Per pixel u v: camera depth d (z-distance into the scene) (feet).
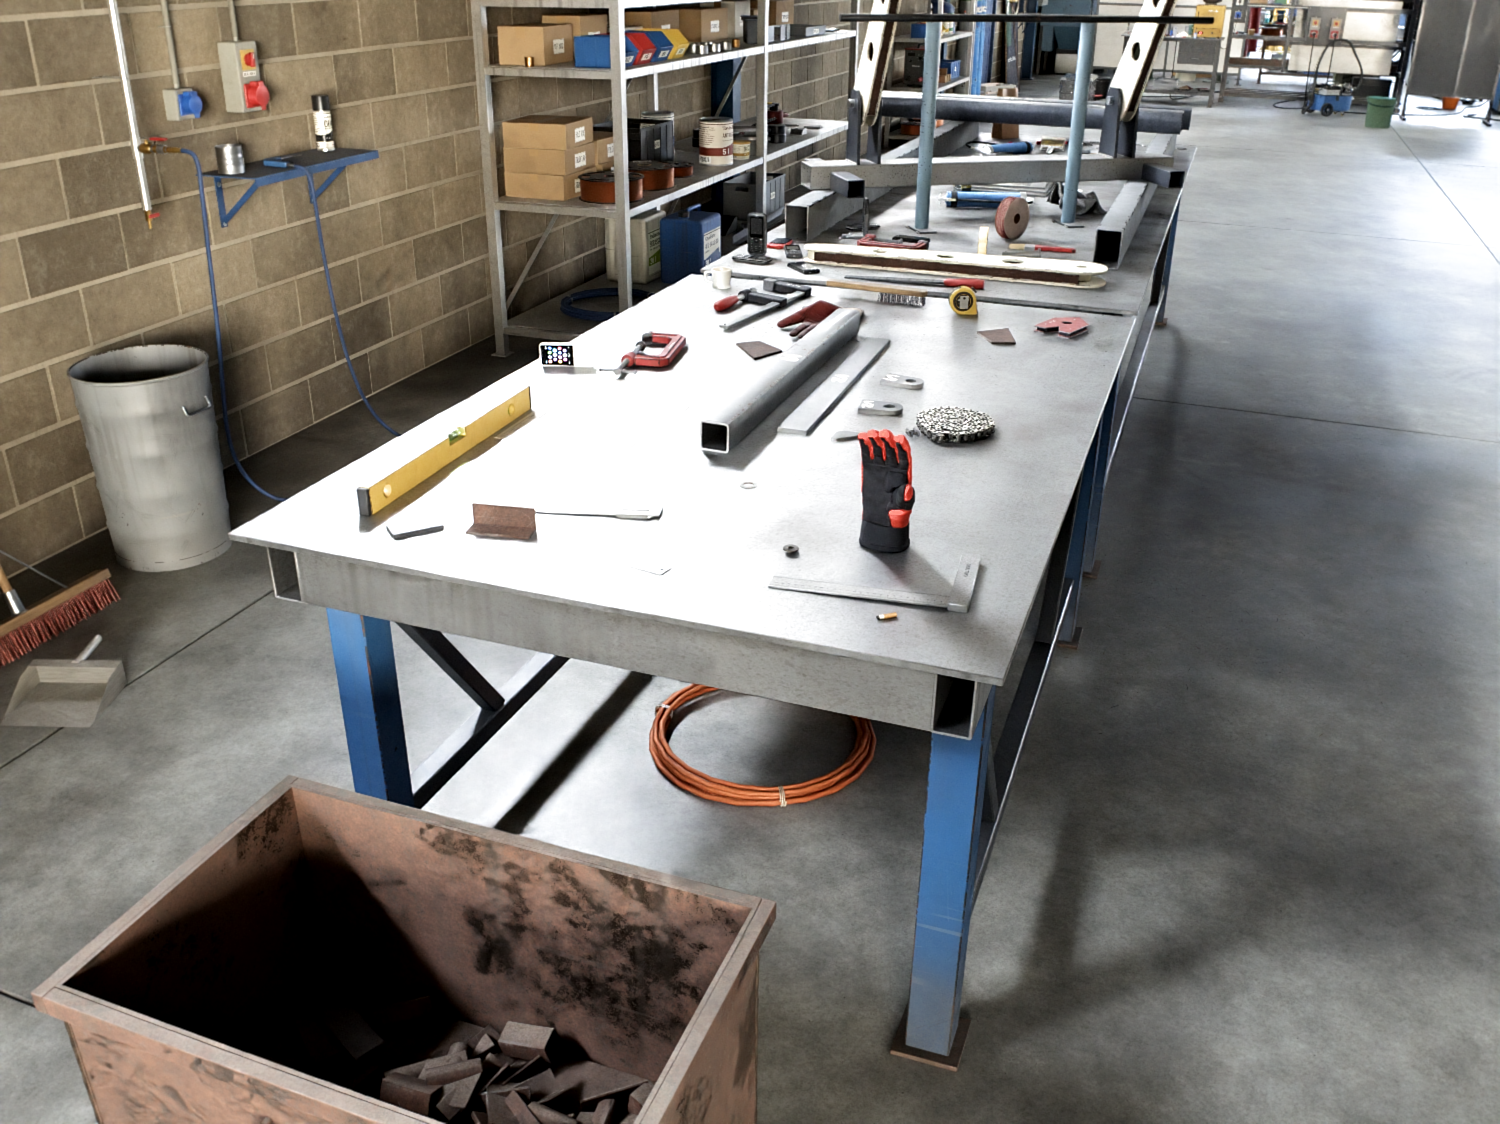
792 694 6.112
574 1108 6.061
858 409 8.670
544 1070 6.075
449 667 8.666
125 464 12.319
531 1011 6.361
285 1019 6.543
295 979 6.576
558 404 8.785
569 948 6.064
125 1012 4.931
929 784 6.523
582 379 9.296
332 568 6.842
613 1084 6.196
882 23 13.422
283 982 6.481
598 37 17.562
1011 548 6.735
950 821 6.570
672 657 6.275
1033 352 10.030
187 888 5.694
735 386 9.180
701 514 7.106
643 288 21.814
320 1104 4.572
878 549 6.677
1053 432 8.364
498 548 6.686
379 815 6.157
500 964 6.295
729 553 6.652
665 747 9.897
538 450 7.988
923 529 6.946
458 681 8.907
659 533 6.872
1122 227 12.676
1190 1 63.403
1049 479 7.618
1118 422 15.174
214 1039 6.022
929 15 13.371
